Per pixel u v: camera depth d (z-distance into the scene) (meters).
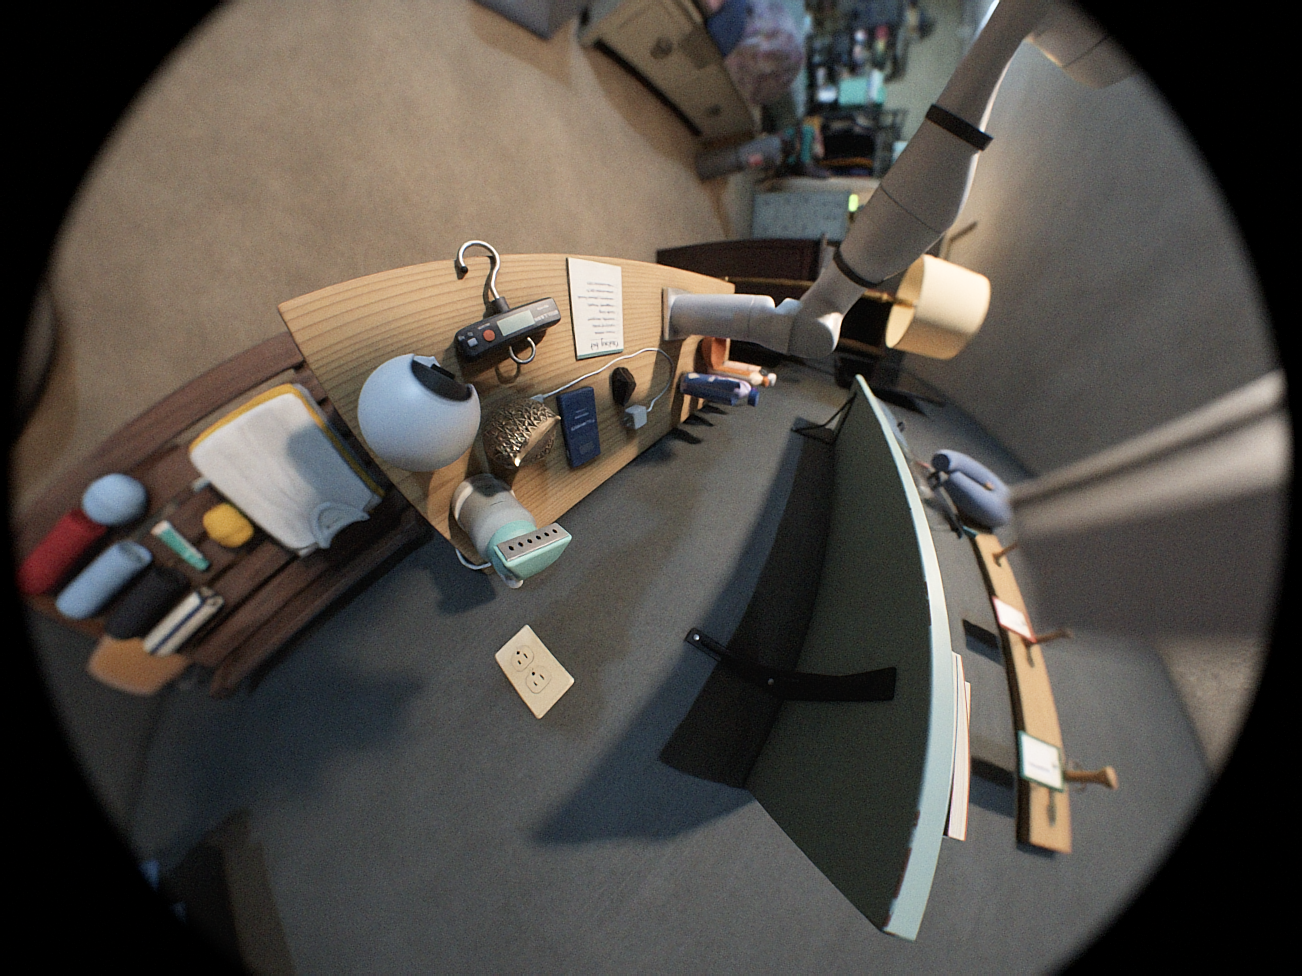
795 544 0.362
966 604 0.203
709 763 0.153
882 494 0.214
